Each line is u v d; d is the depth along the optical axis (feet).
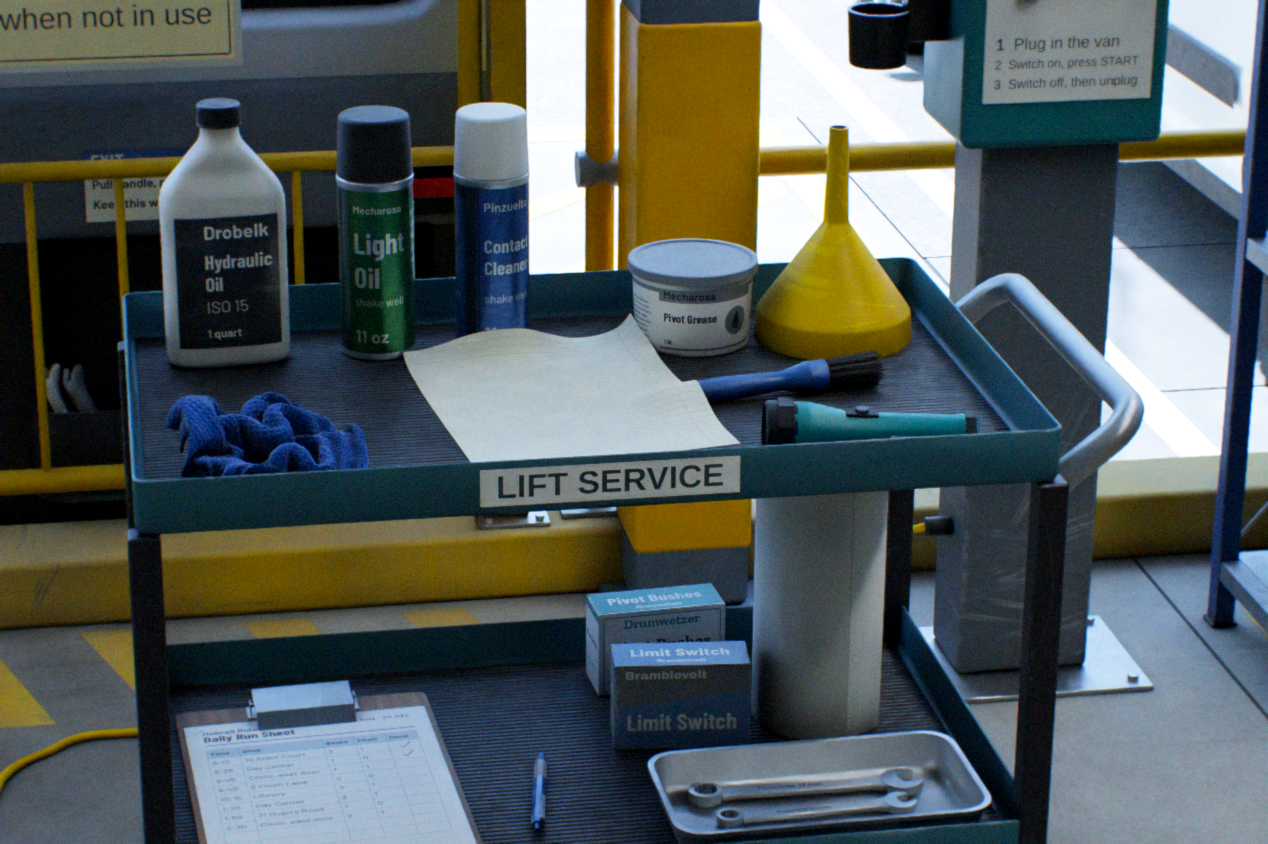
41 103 13.309
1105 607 13.815
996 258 12.403
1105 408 22.573
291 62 13.469
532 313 8.830
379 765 8.506
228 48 12.911
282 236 8.306
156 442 7.834
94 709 12.741
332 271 14.076
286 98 13.493
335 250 14.043
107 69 12.853
